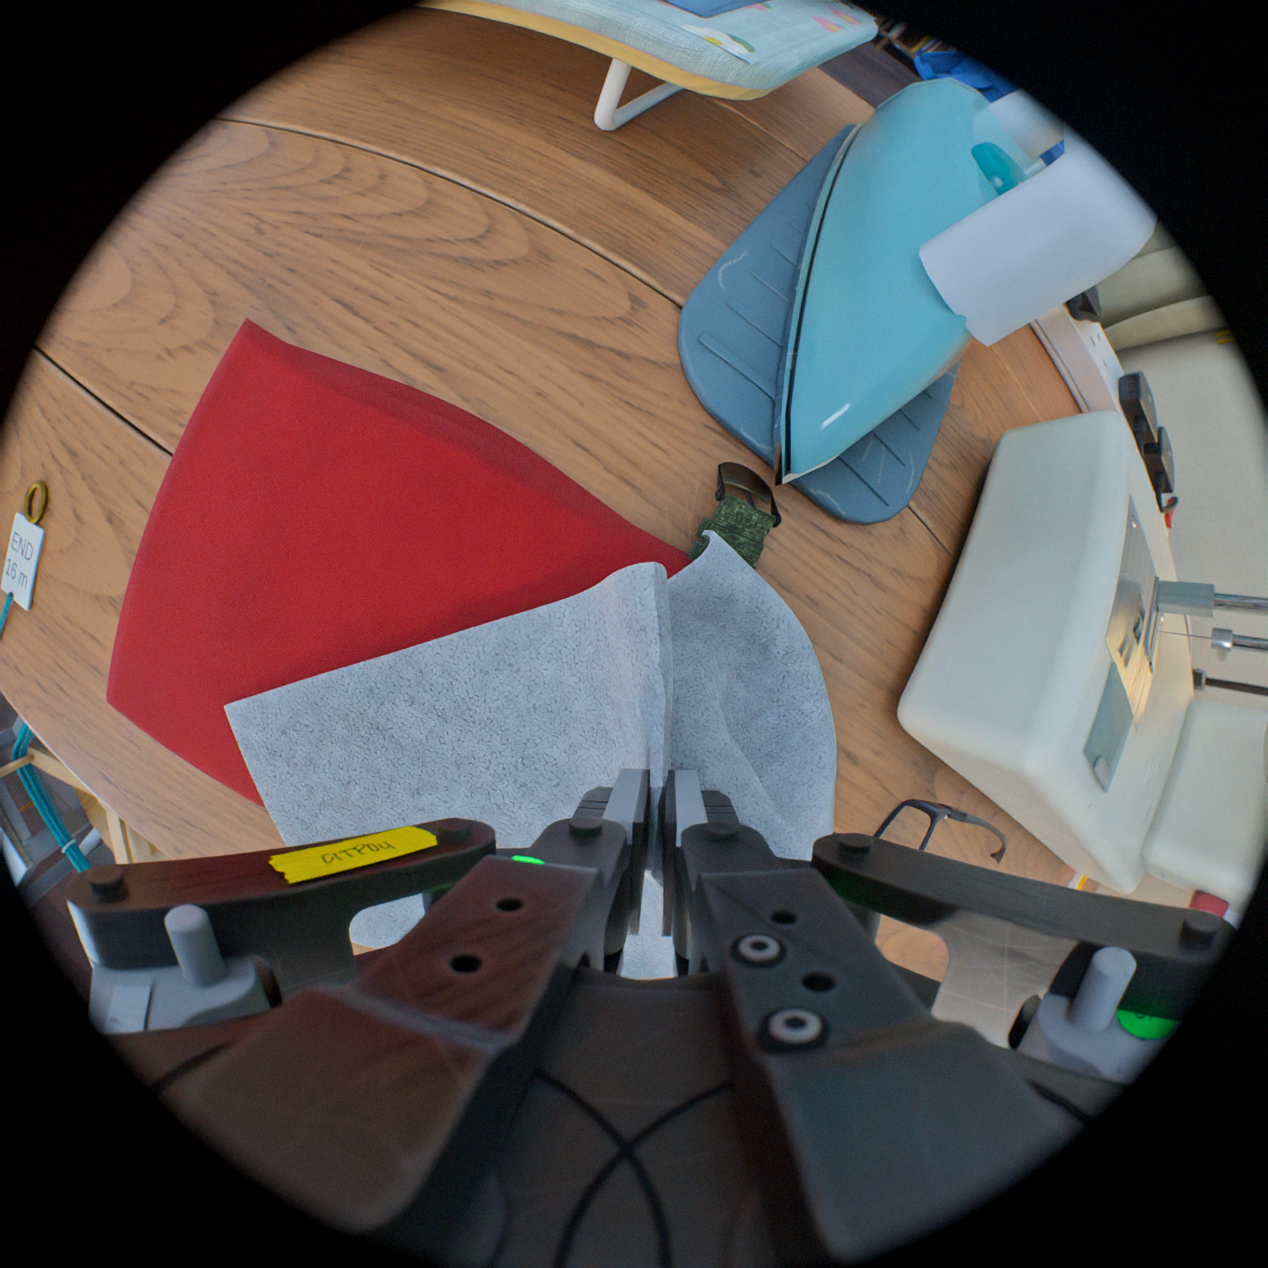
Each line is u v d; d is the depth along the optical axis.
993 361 0.198
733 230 0.149
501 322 0.132
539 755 0.142
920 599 0.191
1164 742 0.168
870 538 0.179
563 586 0.146
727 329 0.147
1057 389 0.222
